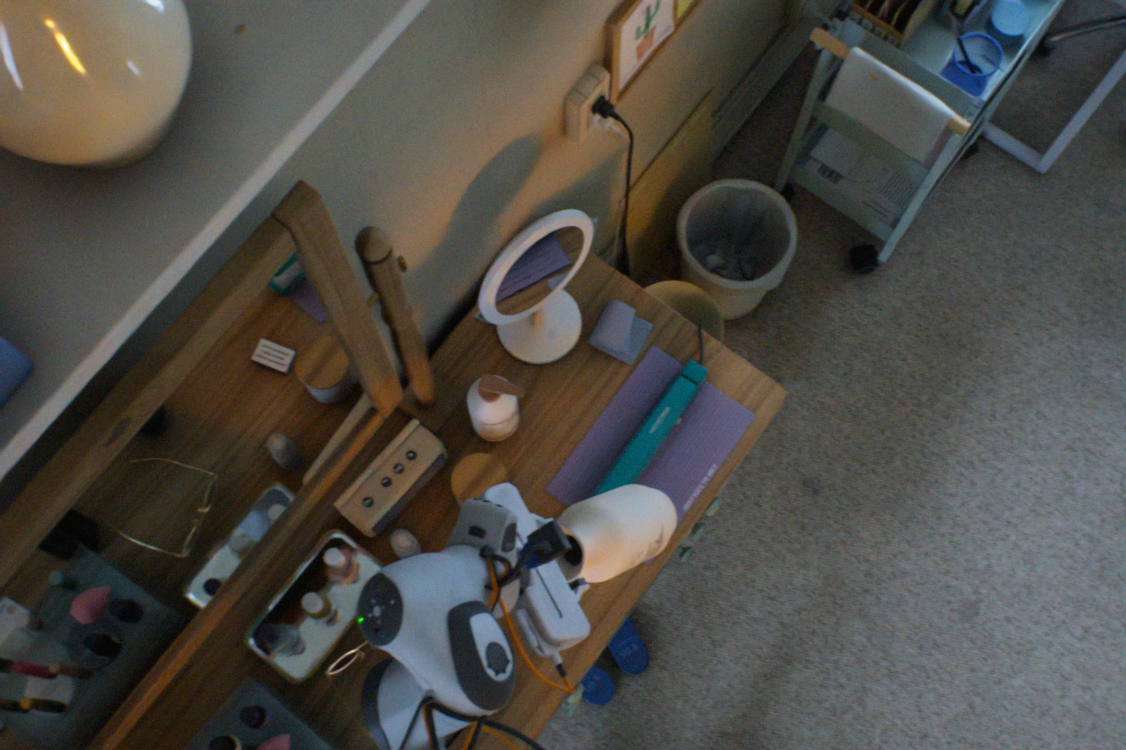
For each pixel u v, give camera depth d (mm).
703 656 2702
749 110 3023
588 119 1944
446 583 1343
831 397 2858
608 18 1837
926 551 2761
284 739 1746
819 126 2906
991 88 2310
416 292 1863
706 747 2650
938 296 2923
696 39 2306
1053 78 3075
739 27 2520
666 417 1939
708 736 2656
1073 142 3028
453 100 1546
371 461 1980
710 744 2652
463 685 1304
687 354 2026
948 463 2815
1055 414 2844
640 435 1922
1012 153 3008
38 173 801
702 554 2761
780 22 2803
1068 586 2739
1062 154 3020
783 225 2703
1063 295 2922
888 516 2783
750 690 2682
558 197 2181
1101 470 2809
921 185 2526
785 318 2910
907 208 2845
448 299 2012
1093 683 2683
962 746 2649
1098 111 3051
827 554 2760
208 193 797
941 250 2954
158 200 796
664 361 2020
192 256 797
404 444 1911
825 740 2653
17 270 783
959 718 2664
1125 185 2997
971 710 2669
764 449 2825
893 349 2888
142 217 793
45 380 764
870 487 2801
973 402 2853
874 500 2793
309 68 821
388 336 1878
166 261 784
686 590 2740
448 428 1994
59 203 795
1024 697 2676
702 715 2668
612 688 2659
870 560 2756
